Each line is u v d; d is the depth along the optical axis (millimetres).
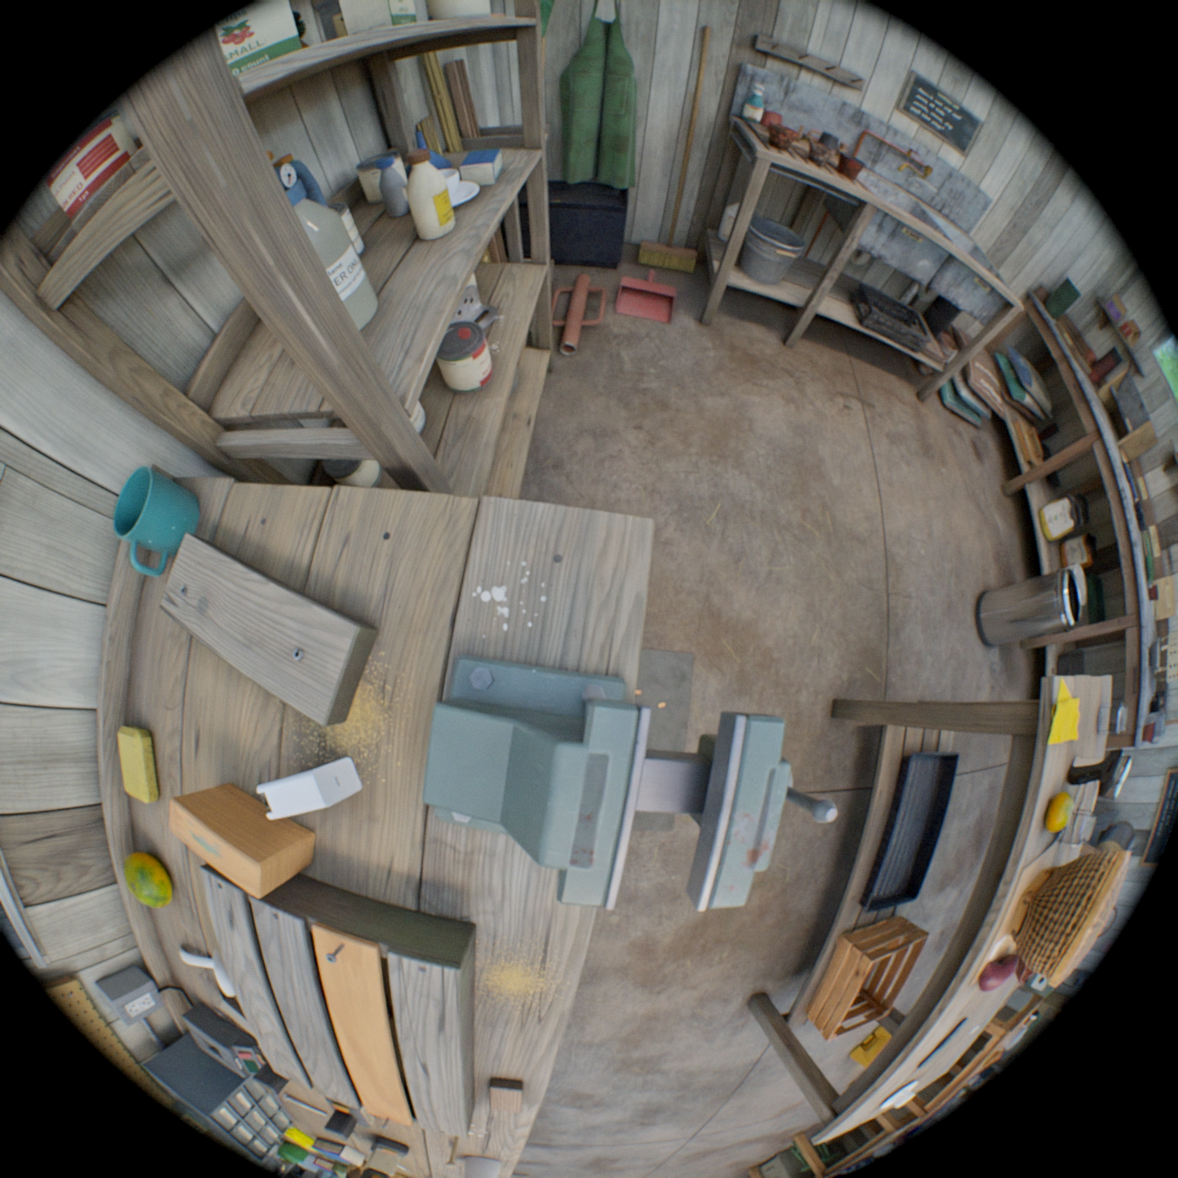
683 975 935
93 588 272
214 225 106
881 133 497
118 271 164
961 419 1412
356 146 435
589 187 1270
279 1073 130
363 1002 186
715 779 199
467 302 819
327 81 227
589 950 974
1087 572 906
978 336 893
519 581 334
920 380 1453
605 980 940
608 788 184
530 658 321
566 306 1486
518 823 203
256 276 155
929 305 1277
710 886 170
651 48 502
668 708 1147
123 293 192
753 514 1277
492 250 1248
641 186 1253
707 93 678
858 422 1372
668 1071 784
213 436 404
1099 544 800
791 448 1335
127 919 192
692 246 1546
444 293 425
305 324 206
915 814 835
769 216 1230
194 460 425
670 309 1483
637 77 669
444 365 724
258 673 280
